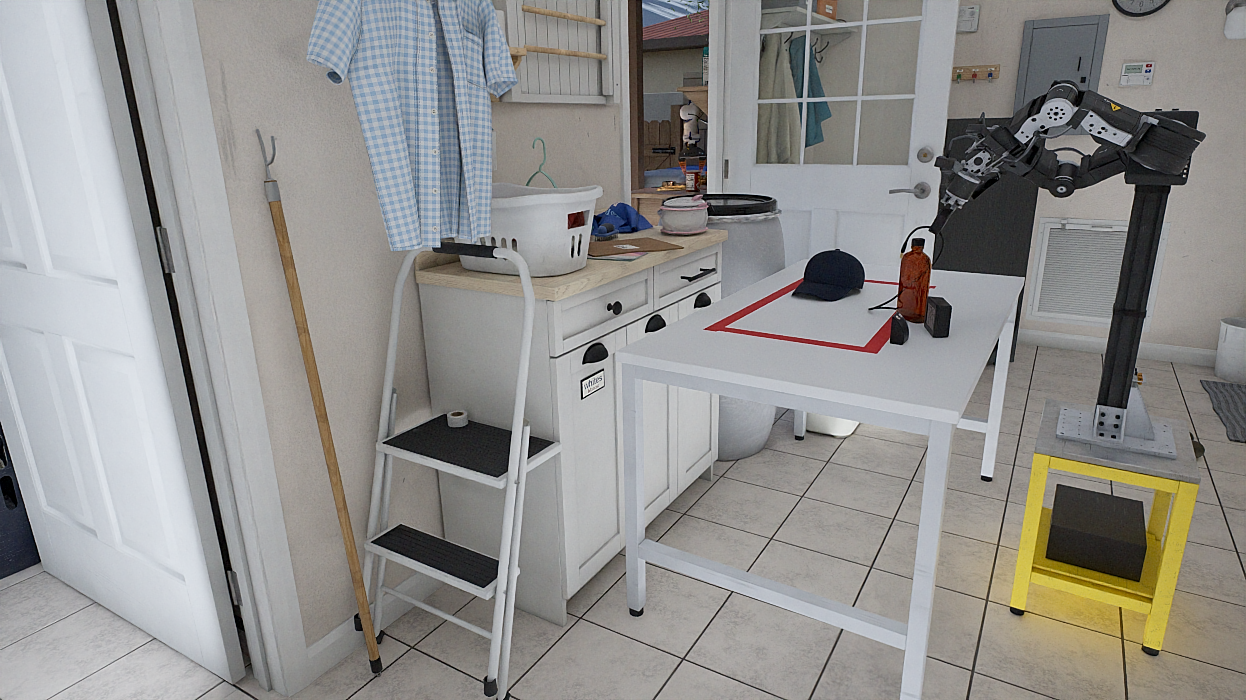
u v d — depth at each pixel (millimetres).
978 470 2629
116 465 1688
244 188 1408
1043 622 1838
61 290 1590
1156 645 1703
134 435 1600
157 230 1399
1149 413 3092
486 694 1543
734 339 1760
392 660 1755
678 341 1753
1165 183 1566
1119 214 3681
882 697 1611
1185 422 1853
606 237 2204
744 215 2468
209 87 1326
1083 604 1902
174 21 1251
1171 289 3648
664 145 6112
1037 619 1849
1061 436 1774
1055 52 3611
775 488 2532
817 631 1823
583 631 1841
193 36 1278
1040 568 1819
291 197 1495
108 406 1628
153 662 1765
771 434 2966
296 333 1547
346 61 1159
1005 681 1651
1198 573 2019
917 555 1427
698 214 2323
